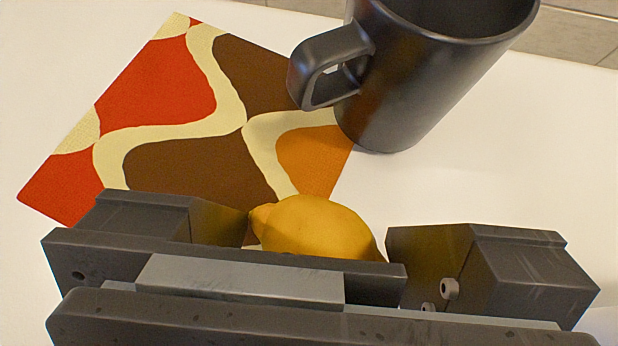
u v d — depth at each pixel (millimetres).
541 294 77
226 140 224
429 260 117
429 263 117
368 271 70
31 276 185
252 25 265
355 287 72
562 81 264
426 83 146
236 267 68
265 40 260
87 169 211
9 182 205
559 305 79
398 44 132
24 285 183
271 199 211
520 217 217
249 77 245
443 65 134
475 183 225
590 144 243
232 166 218
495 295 78
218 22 264
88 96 231
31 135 218
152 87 236
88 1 264
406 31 125
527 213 219
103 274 73
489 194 222
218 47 253
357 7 139
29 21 253
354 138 219
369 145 216
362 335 57
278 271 68
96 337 58
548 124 247
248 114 233
